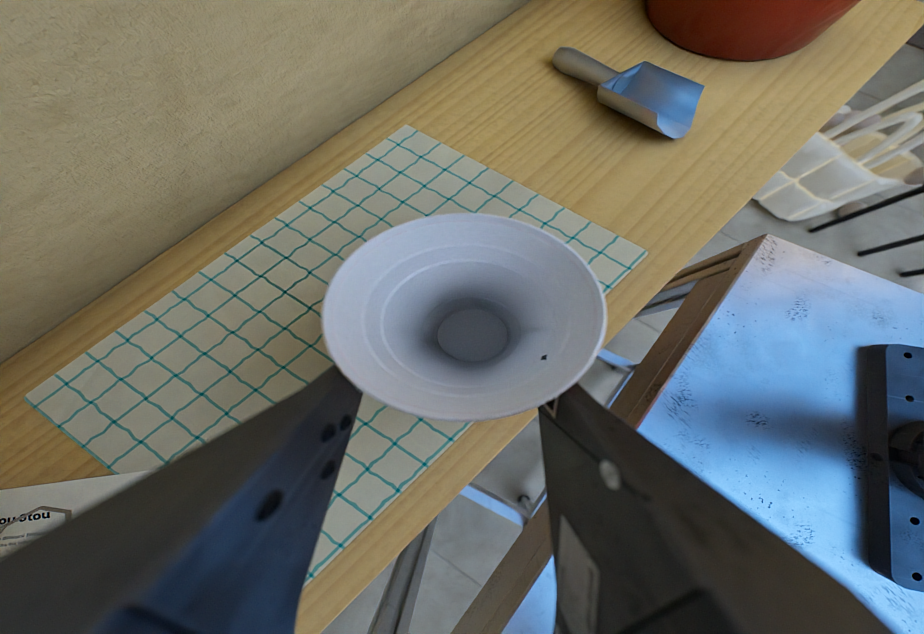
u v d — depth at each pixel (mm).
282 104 183
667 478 51
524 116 227
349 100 212
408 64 223
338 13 168
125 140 146
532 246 89
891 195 1166
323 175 214
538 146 220
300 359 182
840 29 249
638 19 251
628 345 1022
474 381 107
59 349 184
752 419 195
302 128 203
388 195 209
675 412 196
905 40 246
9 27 104
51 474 167
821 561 176
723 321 211
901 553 169
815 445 191
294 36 162
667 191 212
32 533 160
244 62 156
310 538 69
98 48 120
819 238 1121
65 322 188
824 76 237
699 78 236
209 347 184
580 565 63
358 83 207
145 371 180
